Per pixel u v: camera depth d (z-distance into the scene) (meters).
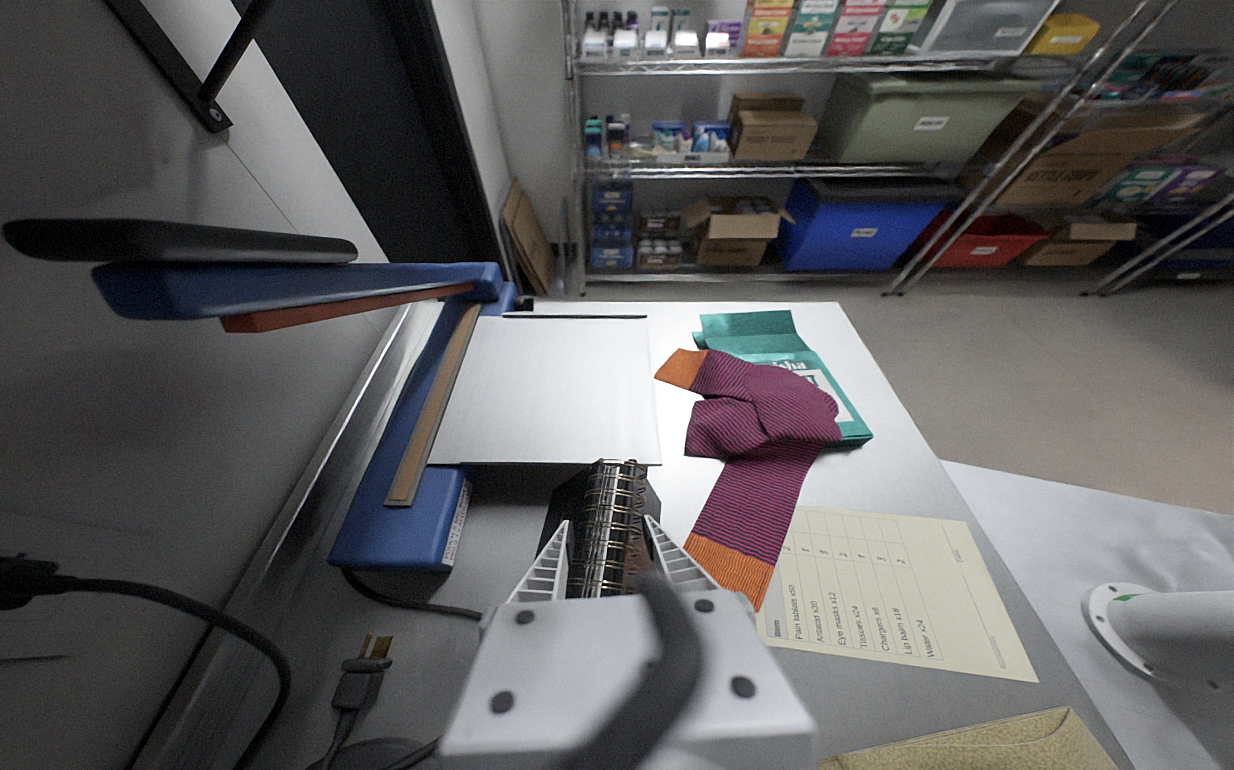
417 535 0.305
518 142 1.727
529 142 1.726
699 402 0.437
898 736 0.263
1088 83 1.418
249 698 0.281
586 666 0.103
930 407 1.505
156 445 0.246
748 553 0.340
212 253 0.144
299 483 0.343
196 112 0.265
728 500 0.373
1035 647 0.295
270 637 0.301
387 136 1.015
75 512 0.209
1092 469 1.321
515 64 1.481
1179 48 1.407
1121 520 0.536
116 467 0.226
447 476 0.339
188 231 0.135
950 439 1.408
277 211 0.334
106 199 0.220
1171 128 1.232
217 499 0.285
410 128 1.102
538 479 0.394
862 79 1.285
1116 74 1.383
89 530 0.210
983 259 1.843
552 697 0.094
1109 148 1.347
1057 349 1.706
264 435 0.324
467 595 0.324
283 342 0.342
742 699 0.090
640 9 1.341
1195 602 0.392
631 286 2.066
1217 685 0.410
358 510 0.320
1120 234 1.698
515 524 0.363
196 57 0.267
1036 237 1.710
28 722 0.192
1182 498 1.249
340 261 0.218
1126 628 0.433
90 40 0.213
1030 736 0.254
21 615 0.185
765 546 0.344
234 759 0.260
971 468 0.592
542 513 0.370
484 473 0.399
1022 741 0.252
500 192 1.710
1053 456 1.356
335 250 0.208
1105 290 1.932
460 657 0.296
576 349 0.436
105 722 0.222
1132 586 0.473
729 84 1.525
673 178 1.858
